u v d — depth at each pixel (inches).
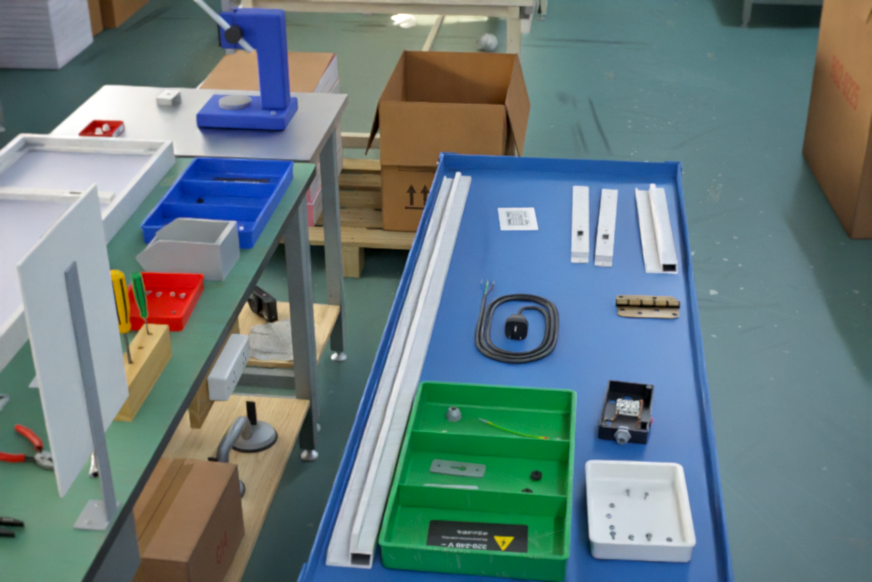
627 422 67.87
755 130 200.89
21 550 62.46
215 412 115.44
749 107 210.76
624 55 237.71
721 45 242.98
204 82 156.31
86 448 61.05
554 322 78.08
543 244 88.17
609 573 57.06
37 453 69.93
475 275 83.95
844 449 121.80
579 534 59.56
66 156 107.69
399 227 154.97
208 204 100.37
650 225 90.60
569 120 205.84
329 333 129.01
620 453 65.45
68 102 215.95
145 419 72.90
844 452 121.36
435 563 56.84
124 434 71.54
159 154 104.86
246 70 160.43
